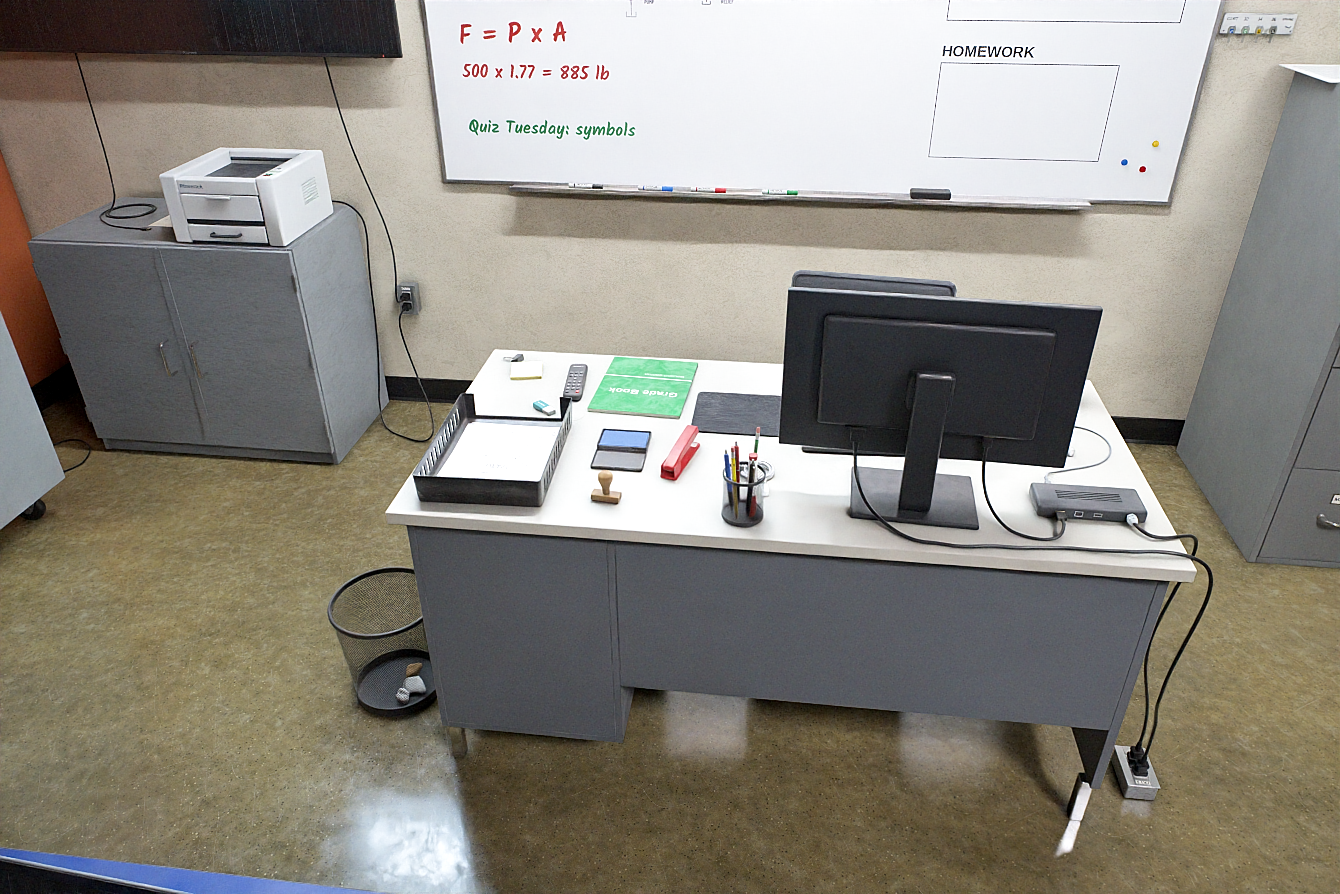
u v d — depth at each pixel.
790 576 1.829
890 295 1.676
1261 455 2.836
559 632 1.980
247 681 2.467
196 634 2.622
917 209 3.171
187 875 1.155
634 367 2.359
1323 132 2.610
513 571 1.911
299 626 2.648
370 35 3.019
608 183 3.244
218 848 2.041
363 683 2.454
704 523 1.801
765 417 2.147
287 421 3.288
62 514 3.123
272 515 3.114
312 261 3.107
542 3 2.979
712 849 2.034
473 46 3.072
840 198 3.110
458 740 2.216
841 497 1.875
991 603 1.801
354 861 2.012
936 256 3.244
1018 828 2.076
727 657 1.956
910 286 2.465
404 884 1.966
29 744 2.289
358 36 3.025
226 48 3.097
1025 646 1.843
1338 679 2.458
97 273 3.083
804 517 1.817
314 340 3.153
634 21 2.972
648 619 1.930
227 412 3.301
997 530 1.778
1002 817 2.100
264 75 3.219
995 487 1.904
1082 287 3.235
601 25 2.990
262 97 3.259
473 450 2.025
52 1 3.091
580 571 1.889
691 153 3.158
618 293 3.461
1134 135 2.957
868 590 1.822
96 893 0.899
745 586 1.855
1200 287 3.184
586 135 3.171
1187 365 3.328
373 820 2.100
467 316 3.587
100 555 2.932
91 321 3.181
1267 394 2.823
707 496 1.880
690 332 3.504
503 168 3.264
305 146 3.328
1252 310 2.944
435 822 2.095
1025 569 1.716
